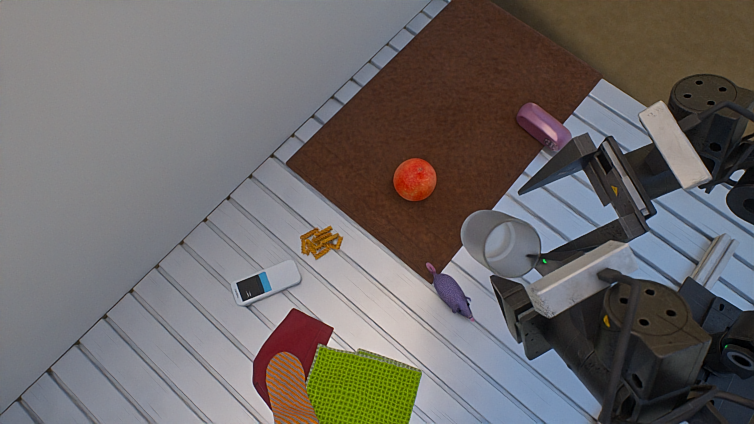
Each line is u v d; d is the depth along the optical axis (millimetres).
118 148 630
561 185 962
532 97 1025
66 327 796
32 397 817
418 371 831
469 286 891
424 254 906
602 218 940
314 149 977
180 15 571
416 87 1030
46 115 516
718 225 938
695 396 392
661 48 2011
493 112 1012
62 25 467
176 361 839
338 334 859
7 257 599
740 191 518
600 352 402
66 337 815
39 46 462
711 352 778
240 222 927
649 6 2085
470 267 903
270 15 700
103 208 682
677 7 2085
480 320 870
